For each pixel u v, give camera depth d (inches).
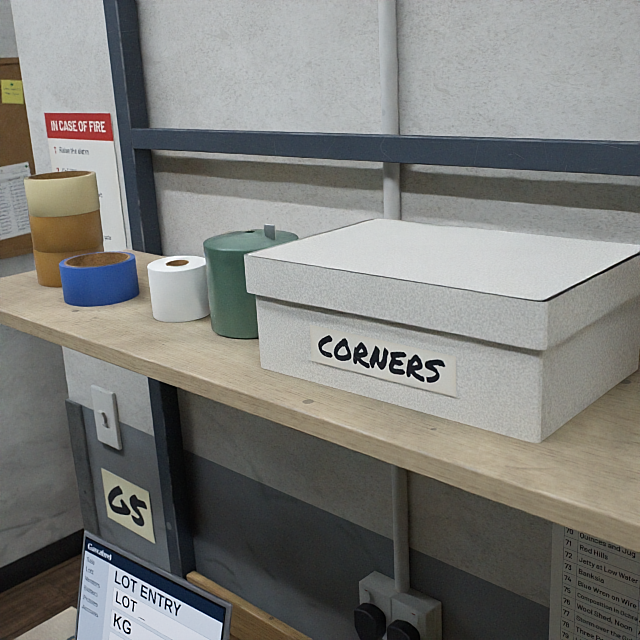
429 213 38.71
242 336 34.83
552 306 23.14
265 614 54.77
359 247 30.55
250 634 55.69
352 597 49.44
